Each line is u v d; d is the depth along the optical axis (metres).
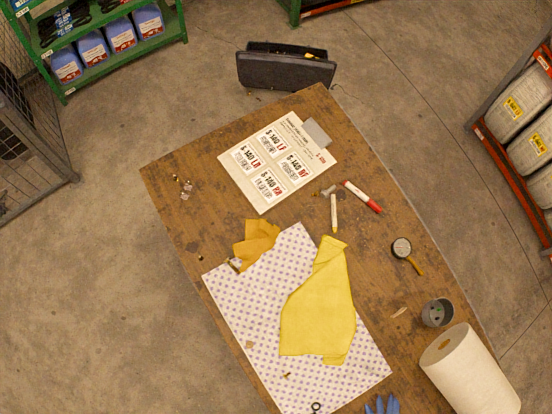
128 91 2.096
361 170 1.078
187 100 2.076
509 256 1.819
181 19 2.010
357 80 2.163
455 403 0.757
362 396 0.866
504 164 2.019
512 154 1.709
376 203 1.028
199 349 1.638
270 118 1.126
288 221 1.021
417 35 2.346
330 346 0.900
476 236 1.855
